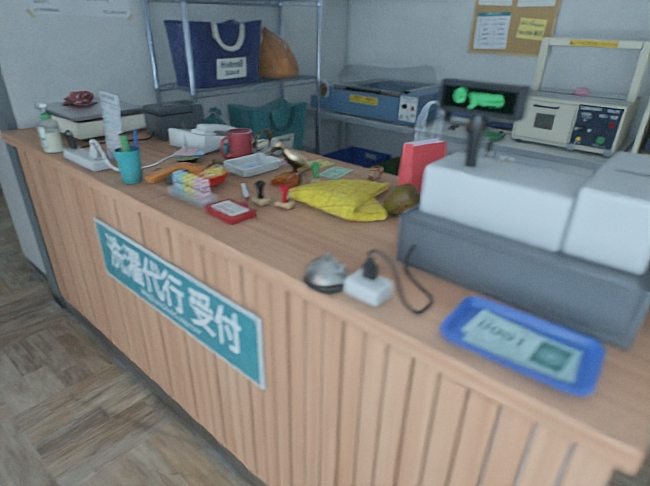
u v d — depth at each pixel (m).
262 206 1.130
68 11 1.841
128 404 1.681
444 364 0.646
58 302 2.237
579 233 0.679
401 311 0.735
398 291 0.719
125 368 1.851
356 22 3.111
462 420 0.727
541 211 0.706
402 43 2.938
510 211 0.739
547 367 0.613
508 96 0.713
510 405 0.594
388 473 0.887
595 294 0.656
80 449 1.505
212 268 1.086
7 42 1.721
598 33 2.230
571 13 2.276
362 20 3.075
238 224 1.030
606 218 0.648
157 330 1.465
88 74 1.975
